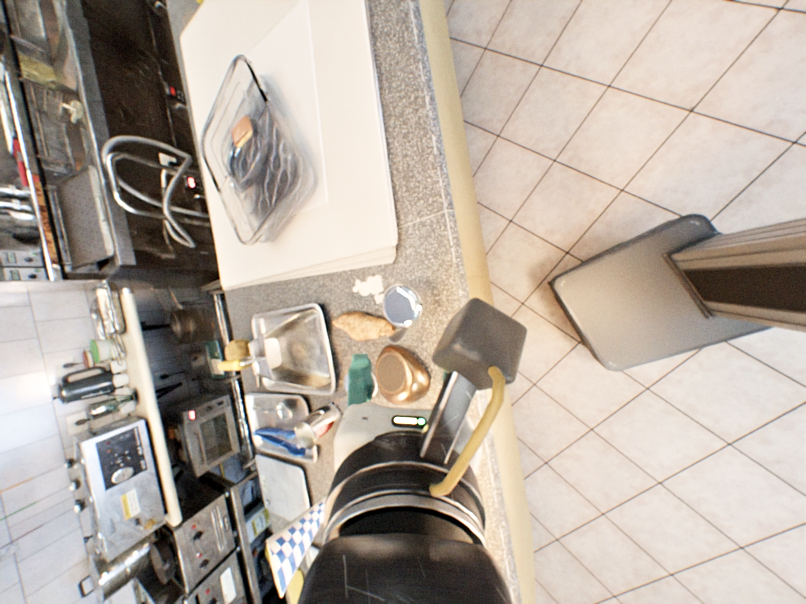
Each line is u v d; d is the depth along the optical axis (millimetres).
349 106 445
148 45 1449
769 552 846
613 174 932
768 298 487
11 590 1196
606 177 943
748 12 740
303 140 510
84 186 1234
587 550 1123
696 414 896
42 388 1352
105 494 1123
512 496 674
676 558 970
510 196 1112
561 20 955
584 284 818
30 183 1272
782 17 713
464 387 82
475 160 1167
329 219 501
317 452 636
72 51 1182
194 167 1571
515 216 1111
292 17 487
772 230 467
